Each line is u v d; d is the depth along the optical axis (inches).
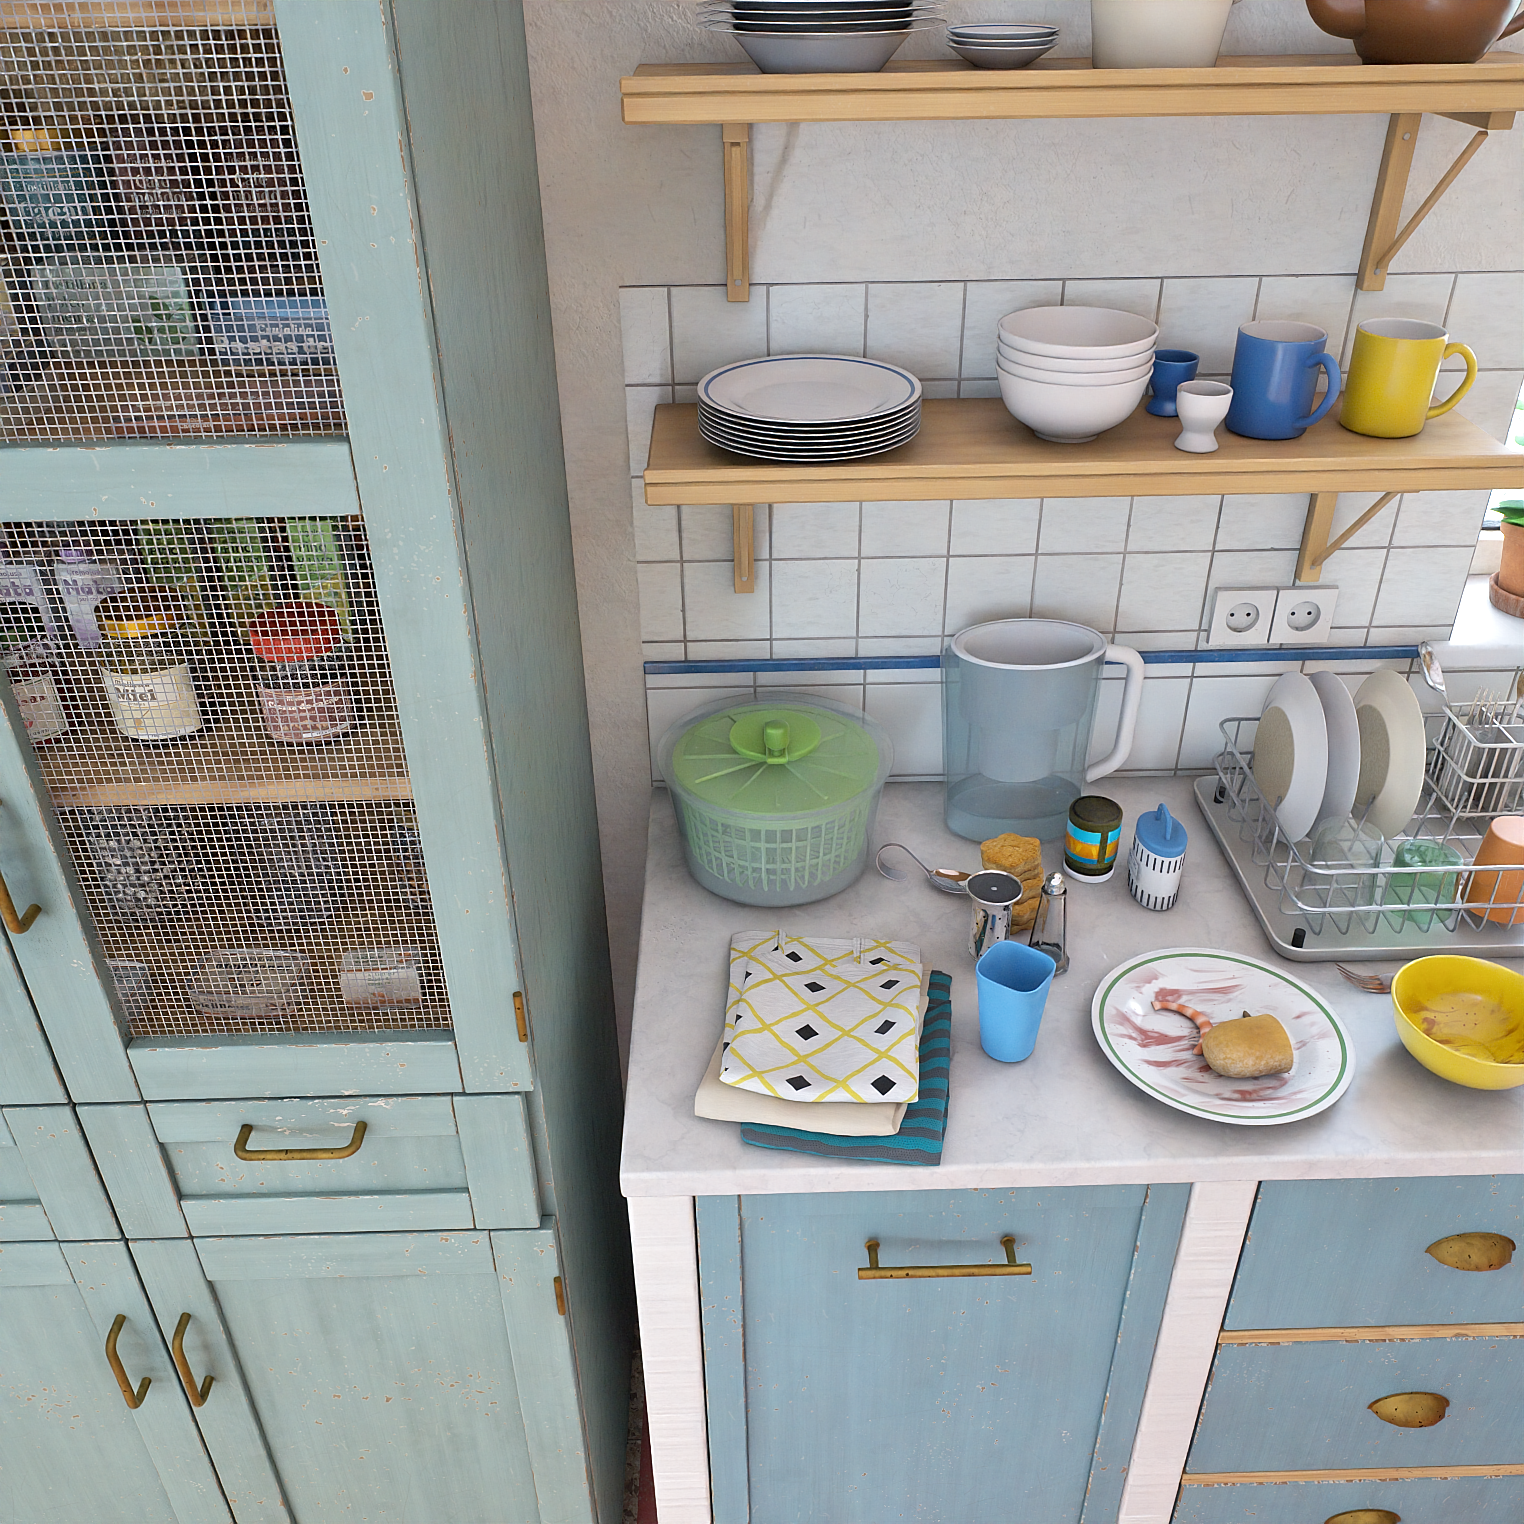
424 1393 56.37
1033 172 52.93
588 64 50.59
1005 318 52.52
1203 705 65.44
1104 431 52.13
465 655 38.04
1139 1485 59.93
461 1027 45.32
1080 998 54.05
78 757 43.75
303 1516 60.91
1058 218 53.85
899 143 52.27
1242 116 52.05
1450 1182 49.99
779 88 42.64
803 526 60.26
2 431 37.50
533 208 50.86
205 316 43.85
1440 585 62.51
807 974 54.61
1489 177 53.42
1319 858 61.42
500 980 44.29
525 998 45.60
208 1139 47.85
